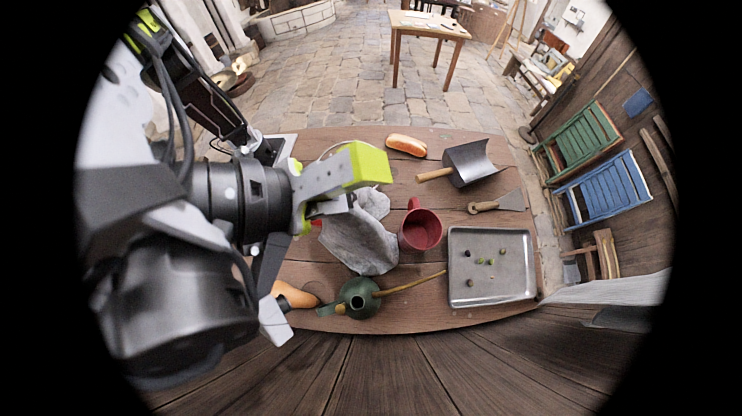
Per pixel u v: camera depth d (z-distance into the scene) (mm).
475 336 288
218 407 72
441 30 1165
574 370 87
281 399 115
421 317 345
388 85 1909
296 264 389
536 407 70
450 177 458
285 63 2287
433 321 340
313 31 2897
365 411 116
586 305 232
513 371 140
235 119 286
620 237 667
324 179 101
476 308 345
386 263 346
